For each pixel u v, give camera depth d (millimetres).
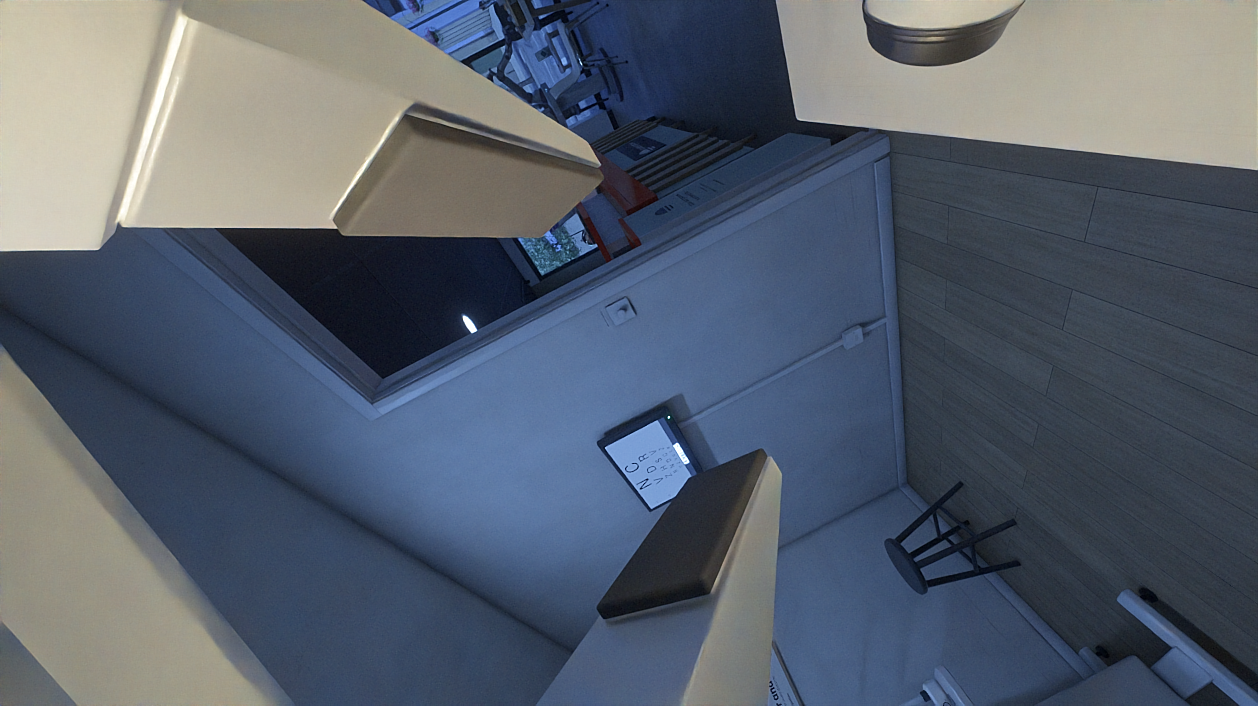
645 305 1632
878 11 191
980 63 228
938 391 2027
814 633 2495
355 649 1529
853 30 295
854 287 1872
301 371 1407
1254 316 861
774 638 2553
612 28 4120
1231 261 853
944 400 2017
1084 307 1175
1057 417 1447
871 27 198
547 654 2611
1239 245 831
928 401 2152
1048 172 1089
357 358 1570
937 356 1900
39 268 1090
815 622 2533
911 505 2807
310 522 1607
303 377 1419
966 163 1294
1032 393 1497
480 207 54
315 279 2323
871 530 2788
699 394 1955
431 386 1550
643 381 1825
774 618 2630
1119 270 1049
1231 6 144
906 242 1719
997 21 179
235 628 1235
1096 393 1269
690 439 2098
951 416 2028
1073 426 1404
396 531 1888
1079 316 1201
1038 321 1332
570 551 2305
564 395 1750
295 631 1377
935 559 2038
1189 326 971
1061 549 1763
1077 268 1140
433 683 1760
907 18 183
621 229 2141
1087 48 184
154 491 1217
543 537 2183
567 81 4355
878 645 2344
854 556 2714
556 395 1739
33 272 1091
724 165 2000
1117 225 1005
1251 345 887
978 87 235
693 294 1665
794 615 2601
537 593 2424
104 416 1195
